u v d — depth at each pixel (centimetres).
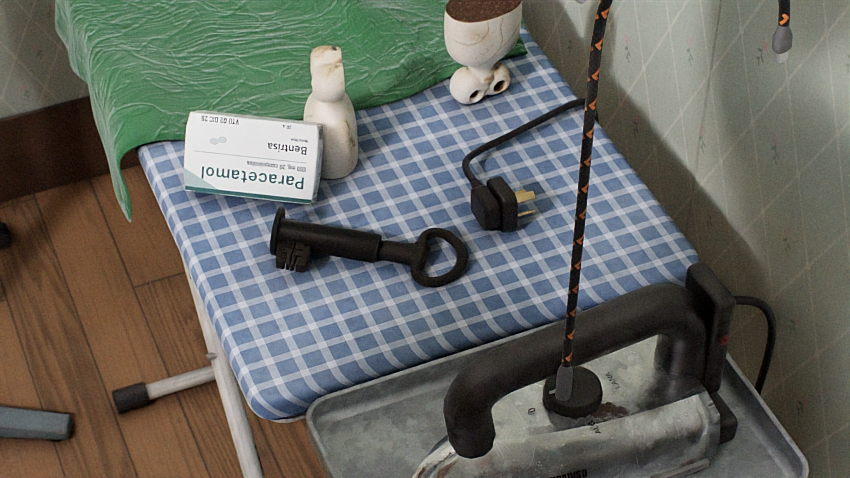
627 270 122.5
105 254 249.3
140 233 252.6
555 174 130.2
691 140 138.2
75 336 237.2
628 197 128.3
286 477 218.8
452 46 131.2
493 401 103.6
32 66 243.8
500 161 131.4
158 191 129.7
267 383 114.7
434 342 117.4
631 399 109.3
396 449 113.7
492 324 118.6
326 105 127.3
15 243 251.1
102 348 235.5
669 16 135.7
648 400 109.2
